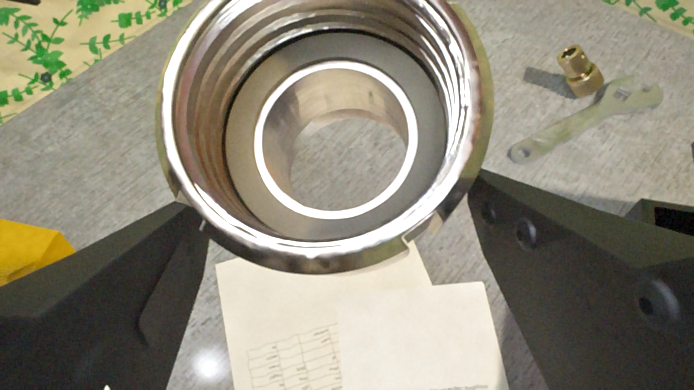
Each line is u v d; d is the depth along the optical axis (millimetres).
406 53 122
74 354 66
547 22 645
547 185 513
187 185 91
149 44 687
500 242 96
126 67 665
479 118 86
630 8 638
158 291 87
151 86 642
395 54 118
